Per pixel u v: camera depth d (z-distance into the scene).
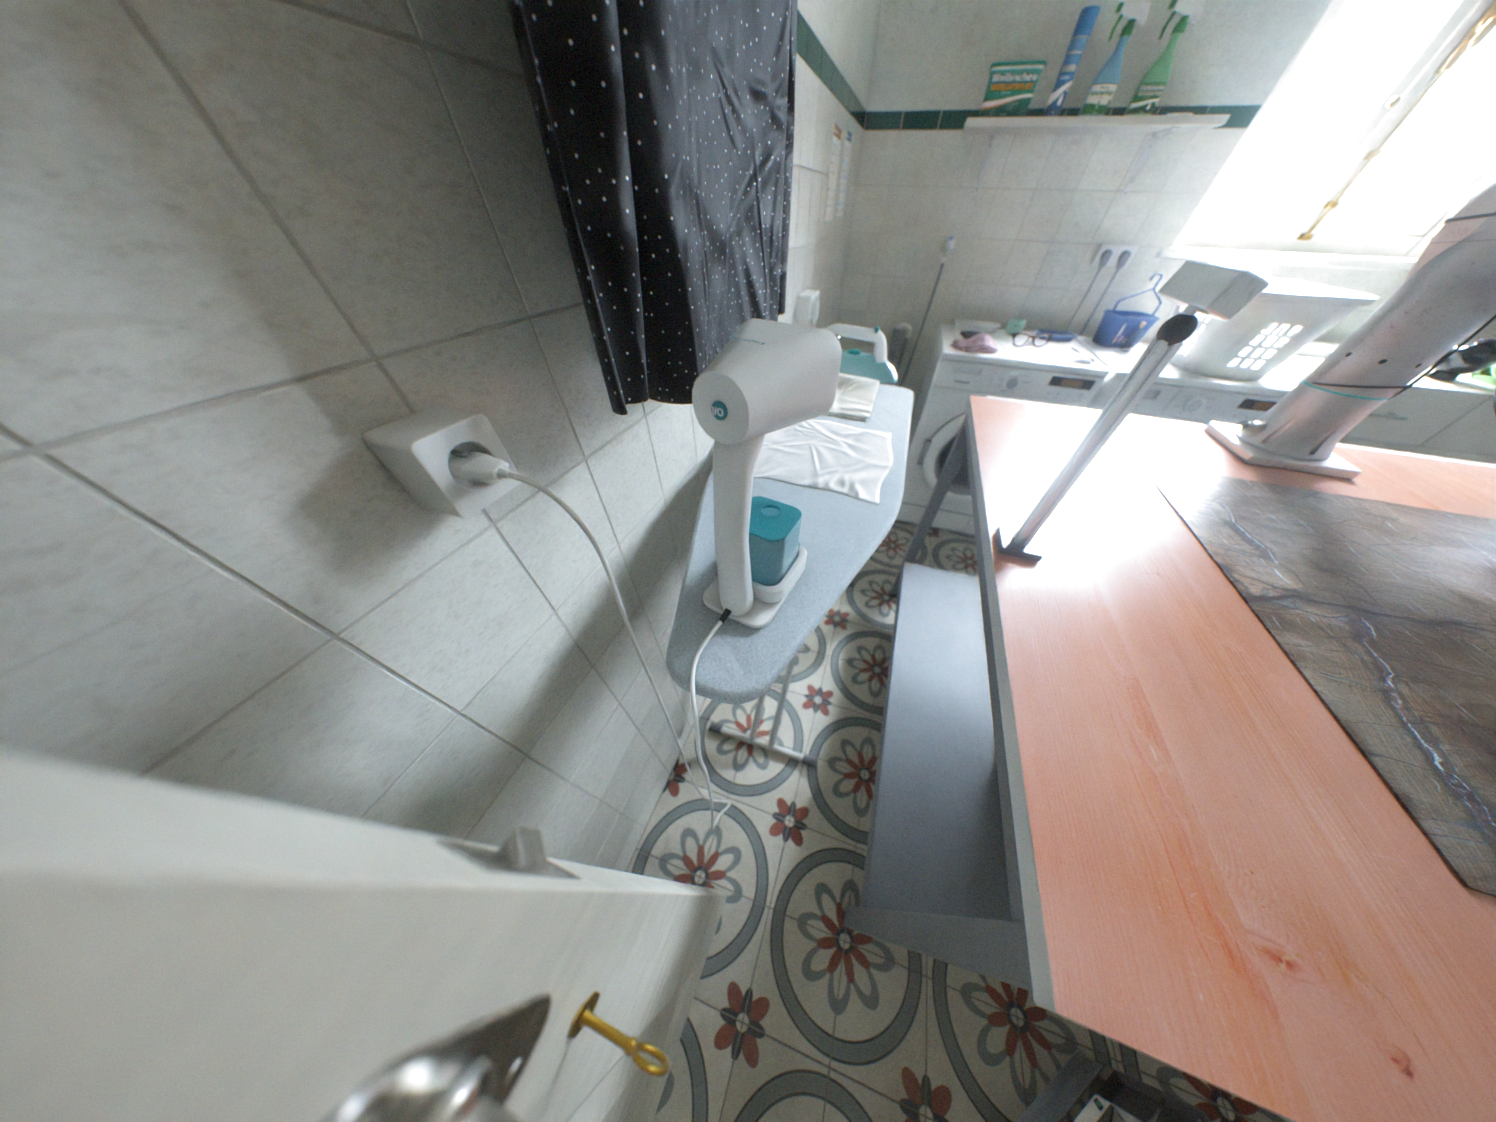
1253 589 0.512
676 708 1.017
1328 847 0.304
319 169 0.209
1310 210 1.356
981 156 1.423
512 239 0.316
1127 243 1.464
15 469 0.153
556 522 0.441
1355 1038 0.233
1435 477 0.760
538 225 0.334
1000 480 0.707
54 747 0.176
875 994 0.810
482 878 0.101
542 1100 0.173
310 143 0.204
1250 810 0.322
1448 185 1.251
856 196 1.604
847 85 1.115
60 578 0.168
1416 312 0.612
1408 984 0.250
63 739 0.178
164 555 0.192
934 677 1.106
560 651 0.504
